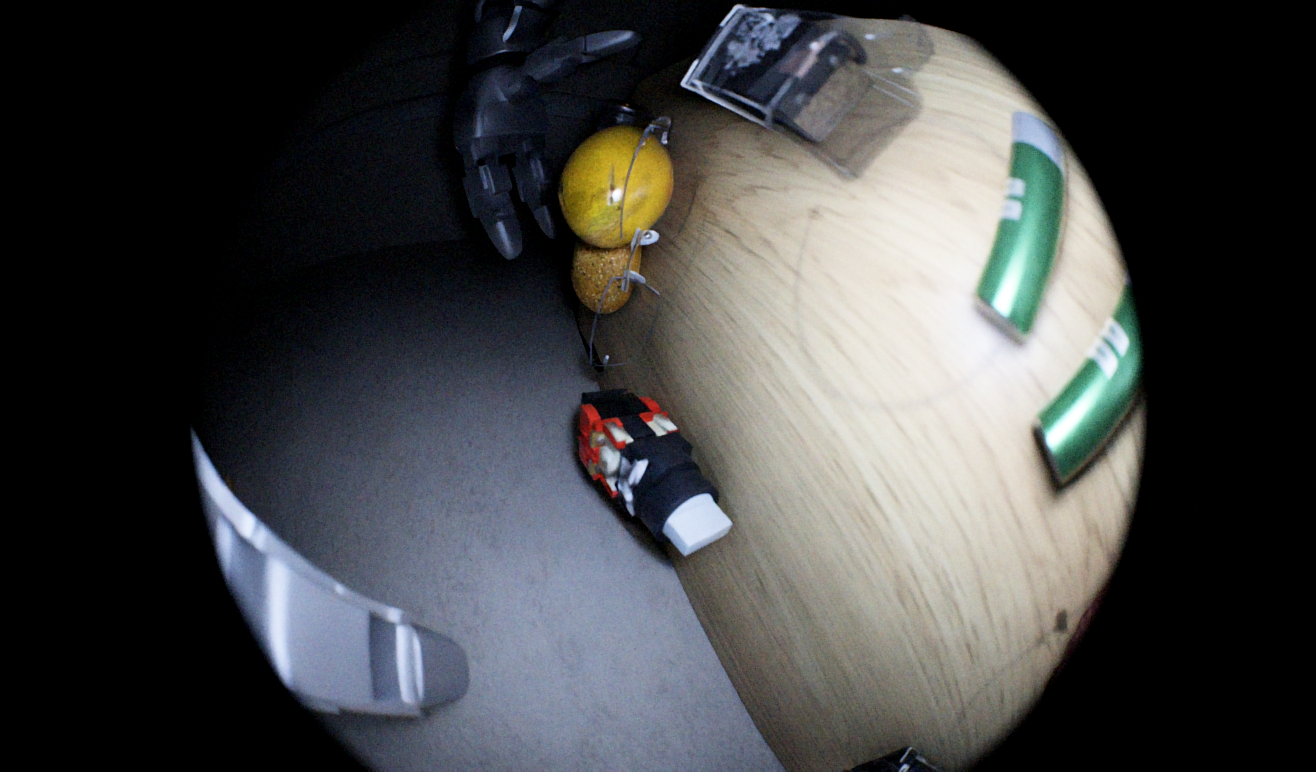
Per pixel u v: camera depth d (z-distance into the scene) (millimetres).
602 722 82
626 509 128
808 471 80
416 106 191
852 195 55
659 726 87
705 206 109
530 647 103
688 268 125
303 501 80
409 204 353
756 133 76
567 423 222
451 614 98
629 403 152
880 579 56
